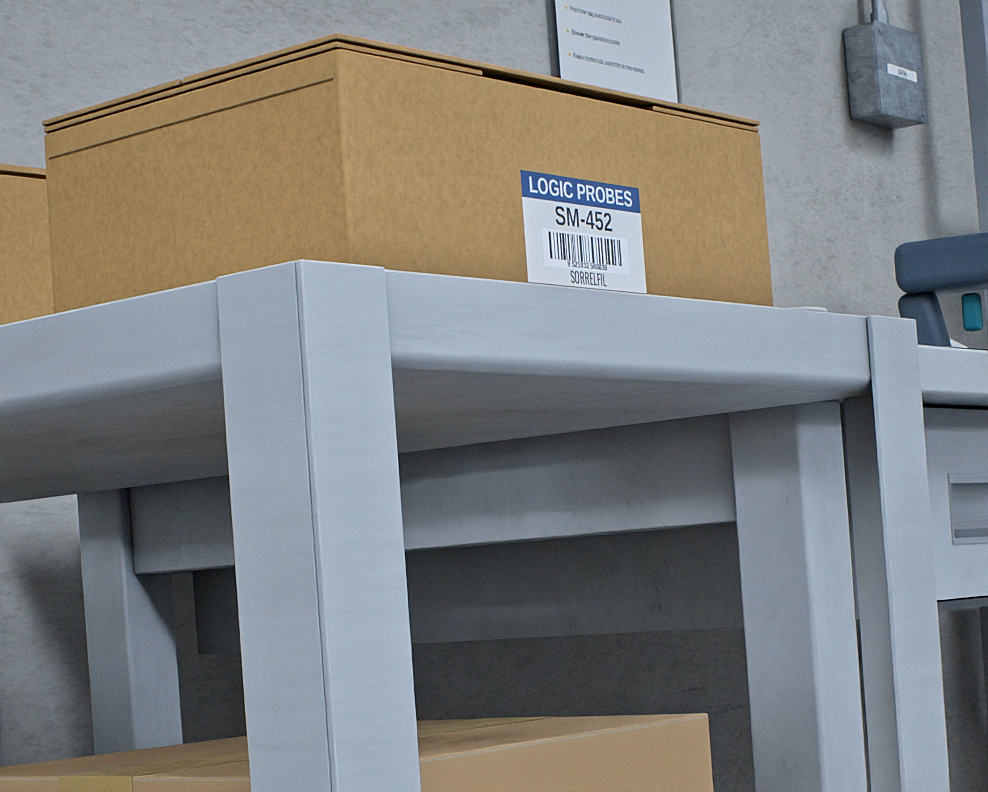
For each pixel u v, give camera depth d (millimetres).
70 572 1868
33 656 1832
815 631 1330
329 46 879
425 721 1244
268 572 812
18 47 1858
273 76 899
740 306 1016
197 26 2016
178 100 935
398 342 839
